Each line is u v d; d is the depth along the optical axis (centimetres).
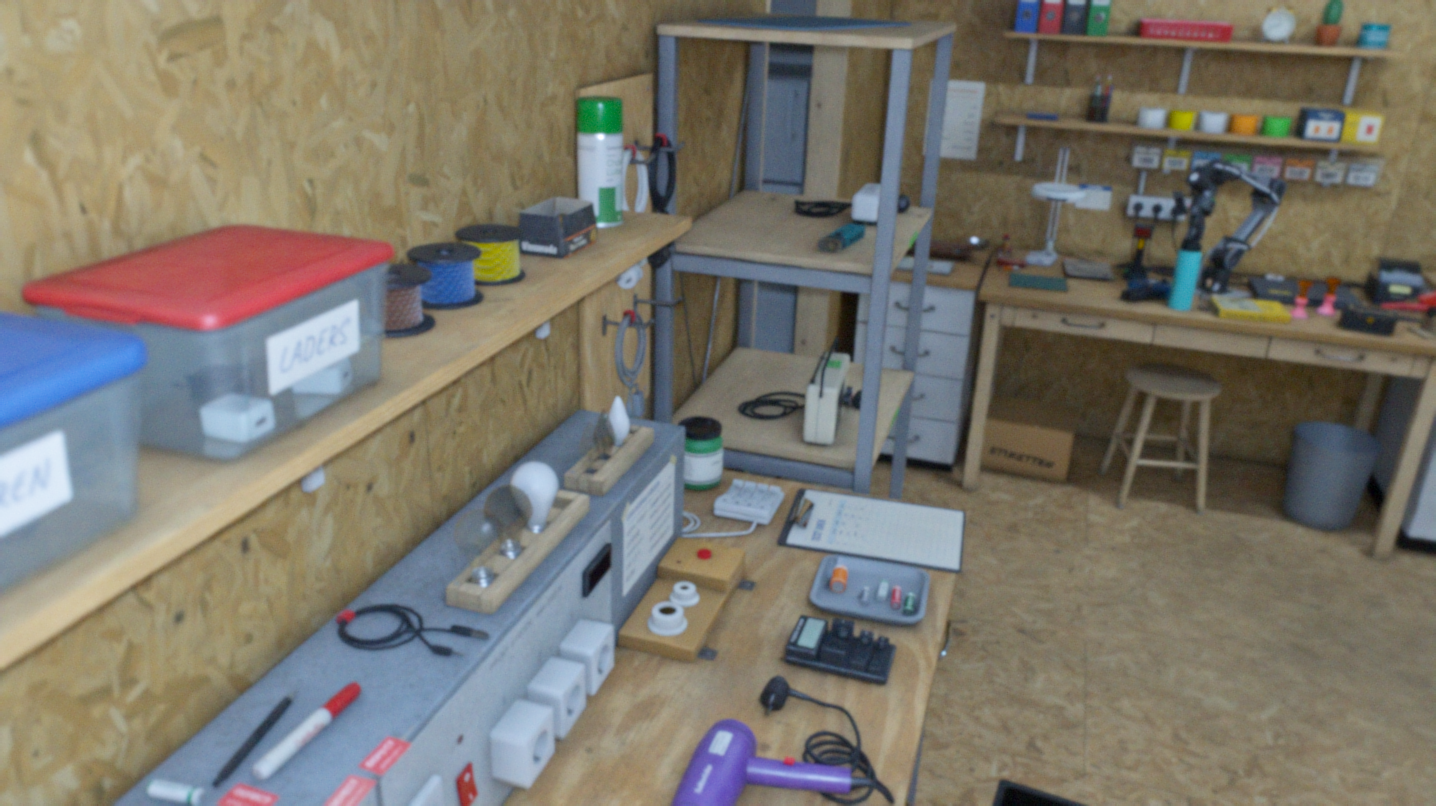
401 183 124.8
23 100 78.3
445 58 129.6
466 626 121.5
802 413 233.3
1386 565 363.4
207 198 96.7
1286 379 421.5
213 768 99.3
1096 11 376.9
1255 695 295.2
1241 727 282.4
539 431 170.4
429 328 109.2
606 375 190.6
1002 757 268.6
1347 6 372.1
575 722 143.1
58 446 63.7
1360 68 377.4
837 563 181.0
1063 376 448.8
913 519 197.8
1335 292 378.8
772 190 392.7
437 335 108.1
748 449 218.0
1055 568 354.4
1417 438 349.4
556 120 160.0
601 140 148.8
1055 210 420.4
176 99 91.7
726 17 219.9
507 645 122.4
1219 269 376.5
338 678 112.1
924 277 251.1
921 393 405.5
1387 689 299.7
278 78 103.0
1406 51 371.4
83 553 67.7
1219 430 436.5
